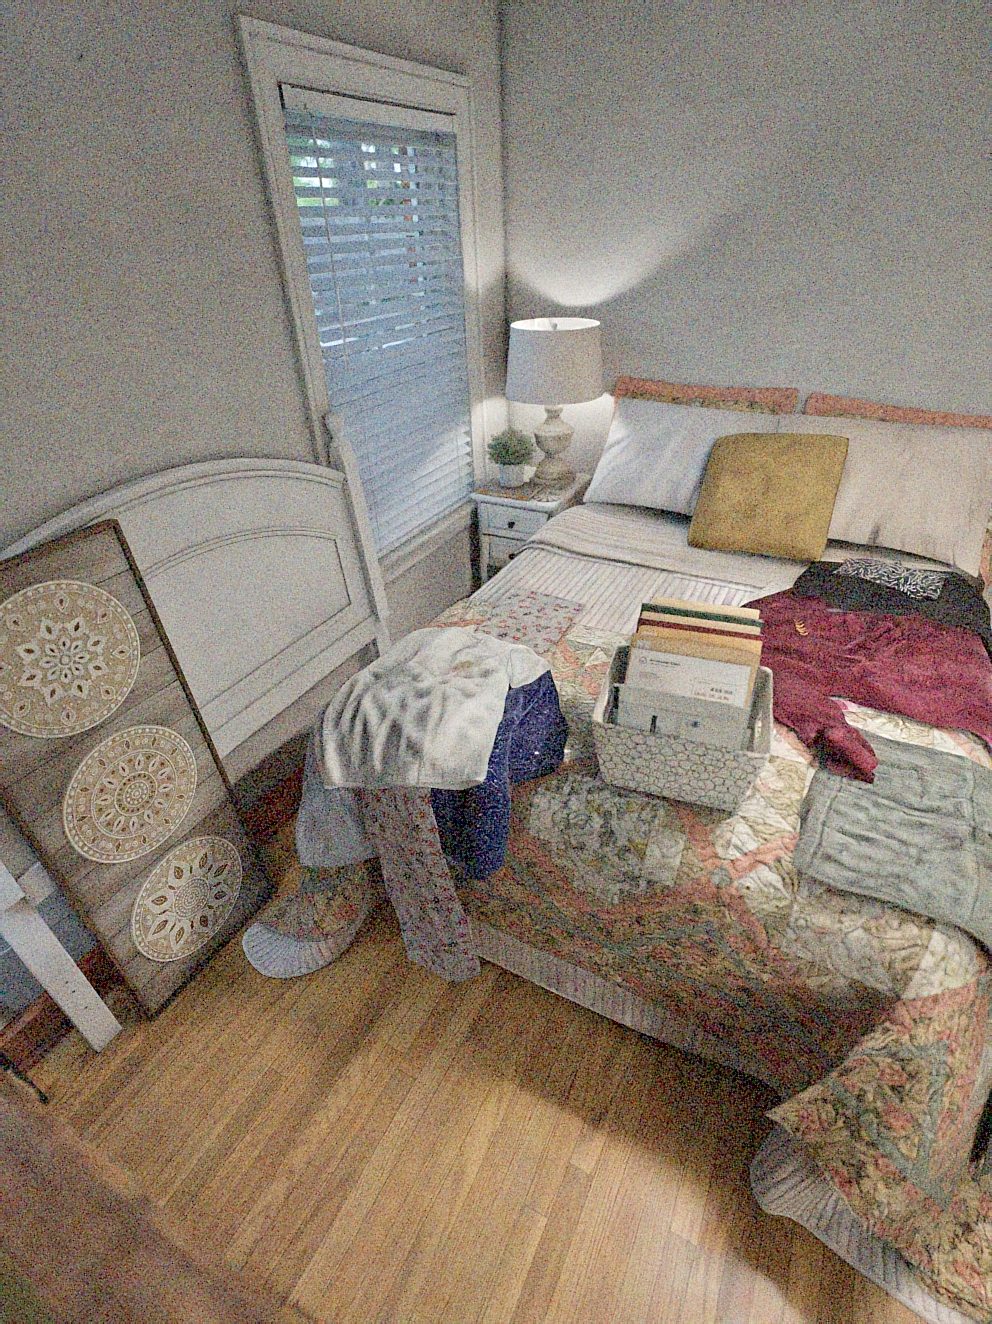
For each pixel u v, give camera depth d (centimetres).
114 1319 65.2
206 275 159.4
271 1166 147.2
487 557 298.8
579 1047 166.3
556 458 283.1
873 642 173.6
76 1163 76.2
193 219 153.2
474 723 138.8
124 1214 72.1
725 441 227.2
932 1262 128.6
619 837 129.5
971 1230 133.0
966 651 166.9
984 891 111.3
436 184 235.2
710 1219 137.3
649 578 215.1
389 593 259.5
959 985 106.7
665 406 252.9
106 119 132.4
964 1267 128.8
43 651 135.2
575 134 240.8
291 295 180.0
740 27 206.1
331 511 207.5
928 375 228.3
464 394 272.3
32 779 138.0
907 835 121.8
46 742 139.2
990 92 188.8
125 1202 73.0
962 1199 135.7
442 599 297.2
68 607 138.1
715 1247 133.6
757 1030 133.8
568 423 298.0
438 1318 126.1
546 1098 156.9
